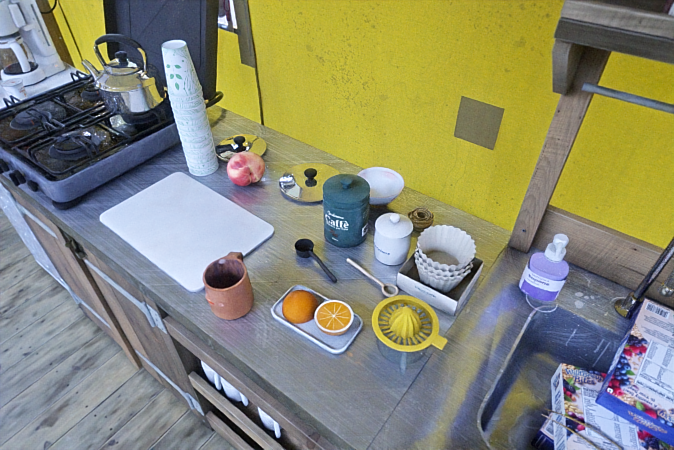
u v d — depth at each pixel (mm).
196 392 1391
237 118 1428
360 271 954
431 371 784
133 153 1194
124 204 1108
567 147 802
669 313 785
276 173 1212
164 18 1371
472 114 1017
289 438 1215
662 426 695
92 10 1794
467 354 808
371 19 1045
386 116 1176
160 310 1109
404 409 735
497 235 1030
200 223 1055
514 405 892
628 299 851
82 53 2062
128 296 1203
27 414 1630
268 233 1028
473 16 903
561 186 985
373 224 1061
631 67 784
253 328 852
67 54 1975
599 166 910
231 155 1253
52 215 1108
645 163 853
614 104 831
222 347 827
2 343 1851
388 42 1051
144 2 1400
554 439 784
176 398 1669
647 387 721
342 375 780
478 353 809
